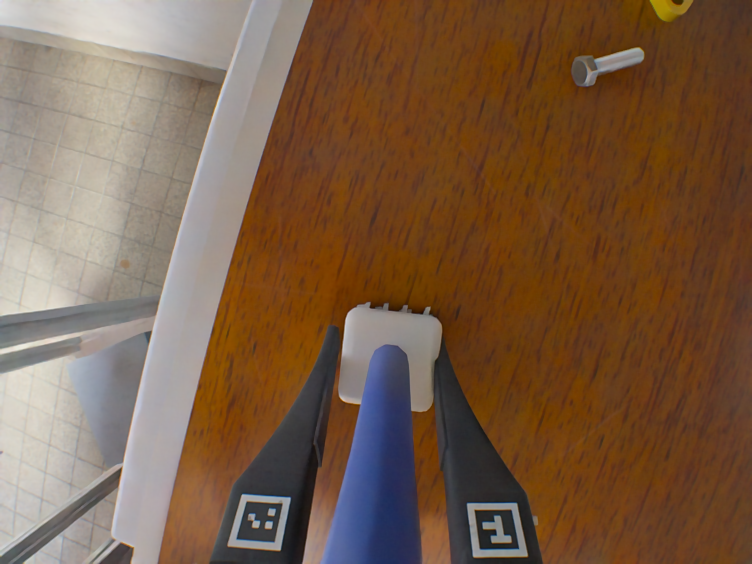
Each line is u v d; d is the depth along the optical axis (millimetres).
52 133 1111
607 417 188
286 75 190
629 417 187
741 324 184
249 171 192
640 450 188
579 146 184
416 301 189
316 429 130
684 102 181
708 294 184
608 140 183
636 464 188
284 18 189
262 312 191
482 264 187
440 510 192
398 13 184
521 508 107
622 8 181
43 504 1155
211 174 249
